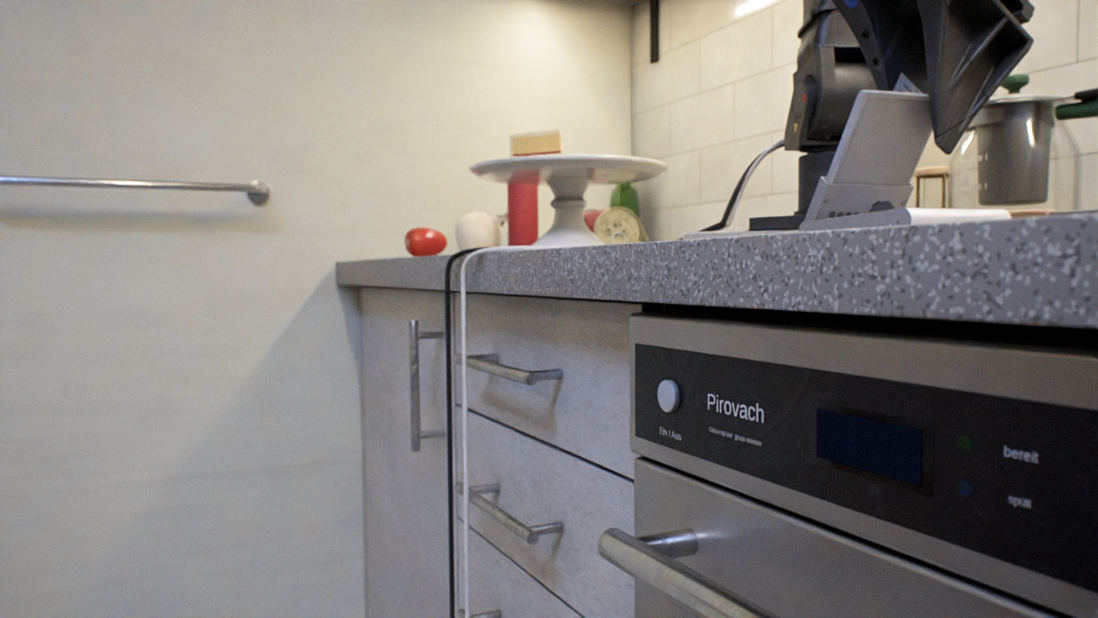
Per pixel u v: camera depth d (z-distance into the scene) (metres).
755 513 0.504
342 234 1.522
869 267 0.384
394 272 1.145
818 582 0.457
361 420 1.551
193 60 1.406
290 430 1.498
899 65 0.519
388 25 1.542
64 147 1.332
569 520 0.767
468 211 1.623
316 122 1.495
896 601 0.409
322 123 1.500
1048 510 0.334
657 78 1.668
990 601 0.362
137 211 1.380
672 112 1.624
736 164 1.451
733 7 1.446
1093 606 0.320
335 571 1.542
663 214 1.663
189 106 1.407
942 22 0.470
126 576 1.395
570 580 0.768
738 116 1.442
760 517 0.500
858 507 0.425
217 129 1.426
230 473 1.458
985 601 0.364
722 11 1.474
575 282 0.653
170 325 1.408
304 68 1.483
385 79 1.544
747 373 0.502
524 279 0.743
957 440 0.371
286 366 1.490
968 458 0.366
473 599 1.012
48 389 1.336
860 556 0.429
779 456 0.478
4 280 1.305
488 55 1.627
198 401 1.431
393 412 1.332
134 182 1.308
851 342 0.428
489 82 1.630
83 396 1.358
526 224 1.431
